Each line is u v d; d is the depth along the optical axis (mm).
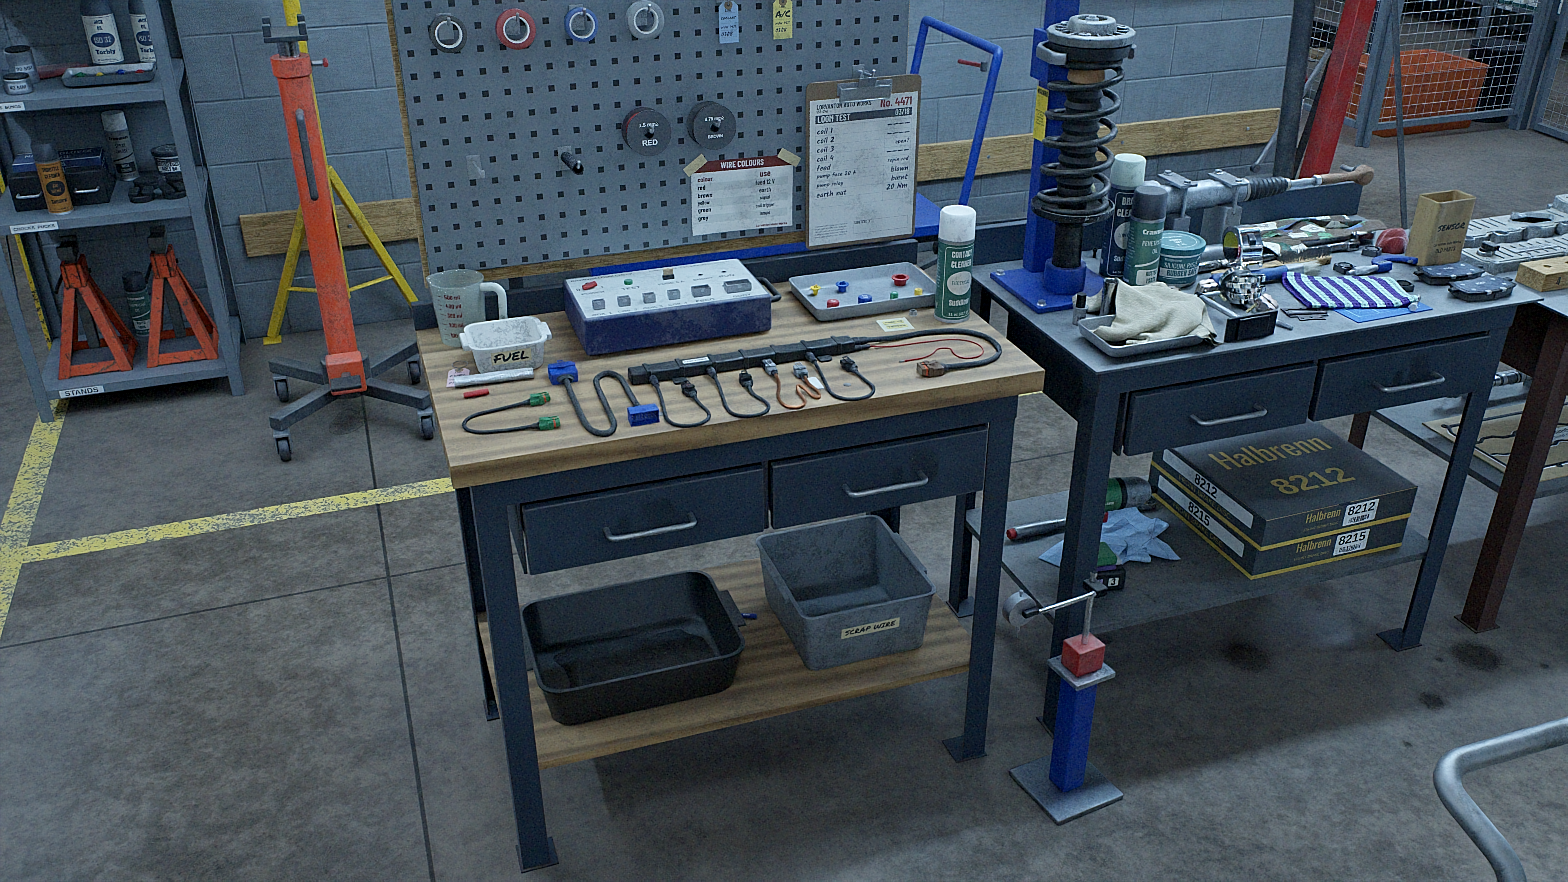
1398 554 2848
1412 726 2746
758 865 2418
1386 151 6450
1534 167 6207
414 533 3422
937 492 2301
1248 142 5489
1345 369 2491
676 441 2058
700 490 2136
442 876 2398
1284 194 2901
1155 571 2794
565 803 2560
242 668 2933
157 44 3614
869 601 2732
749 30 2341
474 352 2200
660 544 2158
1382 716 2774
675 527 2110
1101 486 2444
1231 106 5410
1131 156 2560
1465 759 1174
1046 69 2443
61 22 3909
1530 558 3297
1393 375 2541
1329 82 4840
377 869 2414
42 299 4227
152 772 2641
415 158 2252
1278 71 5408
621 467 2082
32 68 3724
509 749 2270
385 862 2428
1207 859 2426
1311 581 2776
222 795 2583
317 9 4121
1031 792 2564
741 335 2365
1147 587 2743
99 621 3090
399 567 3284
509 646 2172
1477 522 3447
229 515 3503
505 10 2188
